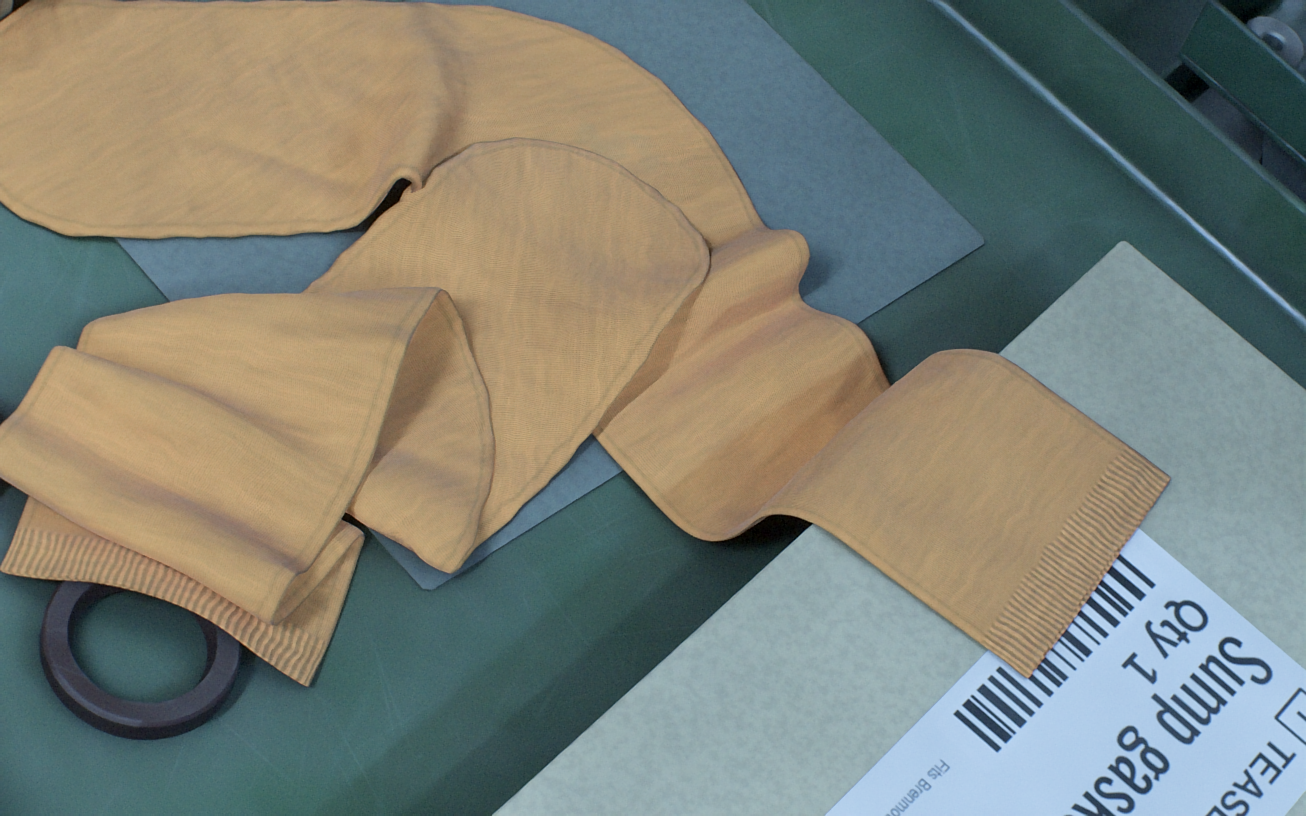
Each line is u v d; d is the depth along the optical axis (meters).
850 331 0.977
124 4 0.993
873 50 1.076
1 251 0.925
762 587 0.879
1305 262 1.043
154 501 0.866
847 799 0.844
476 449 0.923
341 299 0.917
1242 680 0.905
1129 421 0.953
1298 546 0.942
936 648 0.883
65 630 0.846
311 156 0.976
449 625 0.891
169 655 0.860
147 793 0.832
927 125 1.062
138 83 0.974
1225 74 1.198
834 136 1.046
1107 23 1.327
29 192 0.938
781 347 0.970
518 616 0.899
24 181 0.940
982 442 0.928
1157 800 0.872
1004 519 0.914
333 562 0.885
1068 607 0.901
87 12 0.985
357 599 0.887
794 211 1.020
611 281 0.967
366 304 0.917
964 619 0.889
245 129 0.974
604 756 0.832
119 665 0.853
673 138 1.022
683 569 0.925
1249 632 0.917
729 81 1.048
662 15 1.058
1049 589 0.903
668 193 1.007
